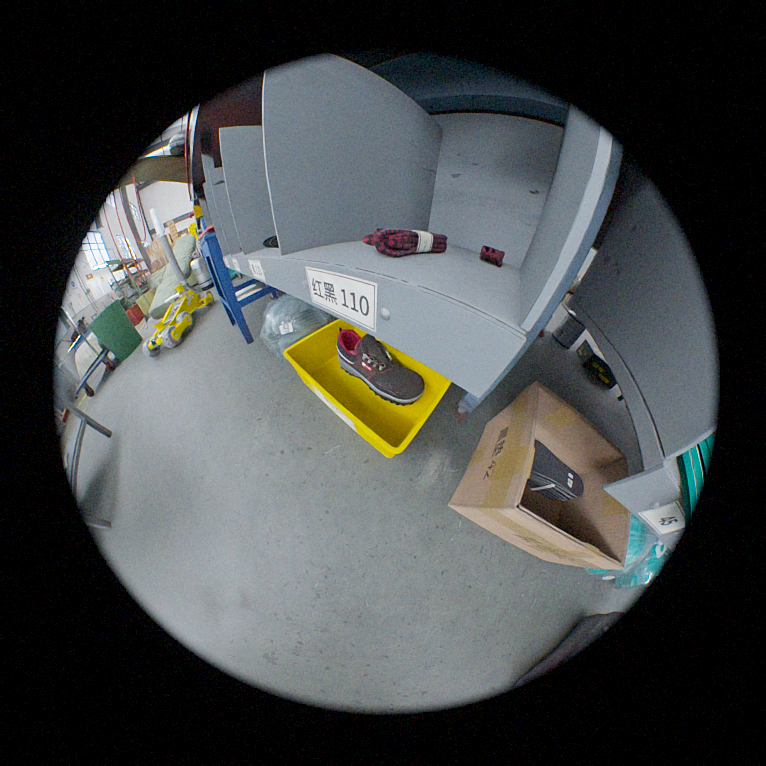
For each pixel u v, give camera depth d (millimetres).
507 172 91
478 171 110
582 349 683
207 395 394
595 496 157
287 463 315
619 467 133
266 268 123
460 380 65
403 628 114
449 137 86
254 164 78
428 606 145
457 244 211
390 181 116
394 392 393
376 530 248
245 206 116
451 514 268
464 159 105
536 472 236
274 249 147
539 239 63
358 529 247
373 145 72
